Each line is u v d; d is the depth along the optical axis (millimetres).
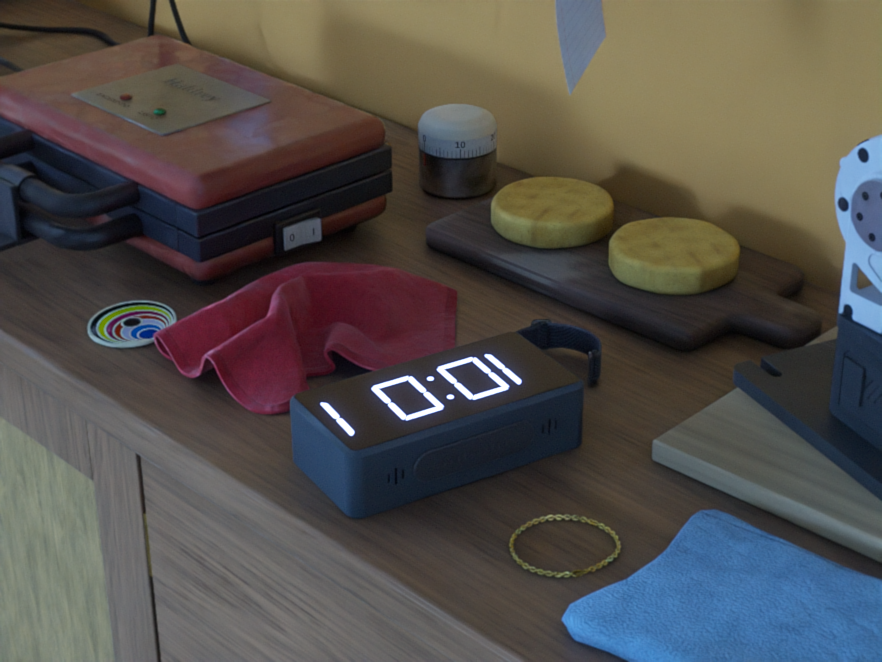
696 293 1200
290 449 1056
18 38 1753
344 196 1287
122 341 1173
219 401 1108
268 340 1120
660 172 1349
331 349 1128
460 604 919
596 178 1402
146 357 1160
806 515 972
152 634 1201
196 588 1131
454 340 1173
